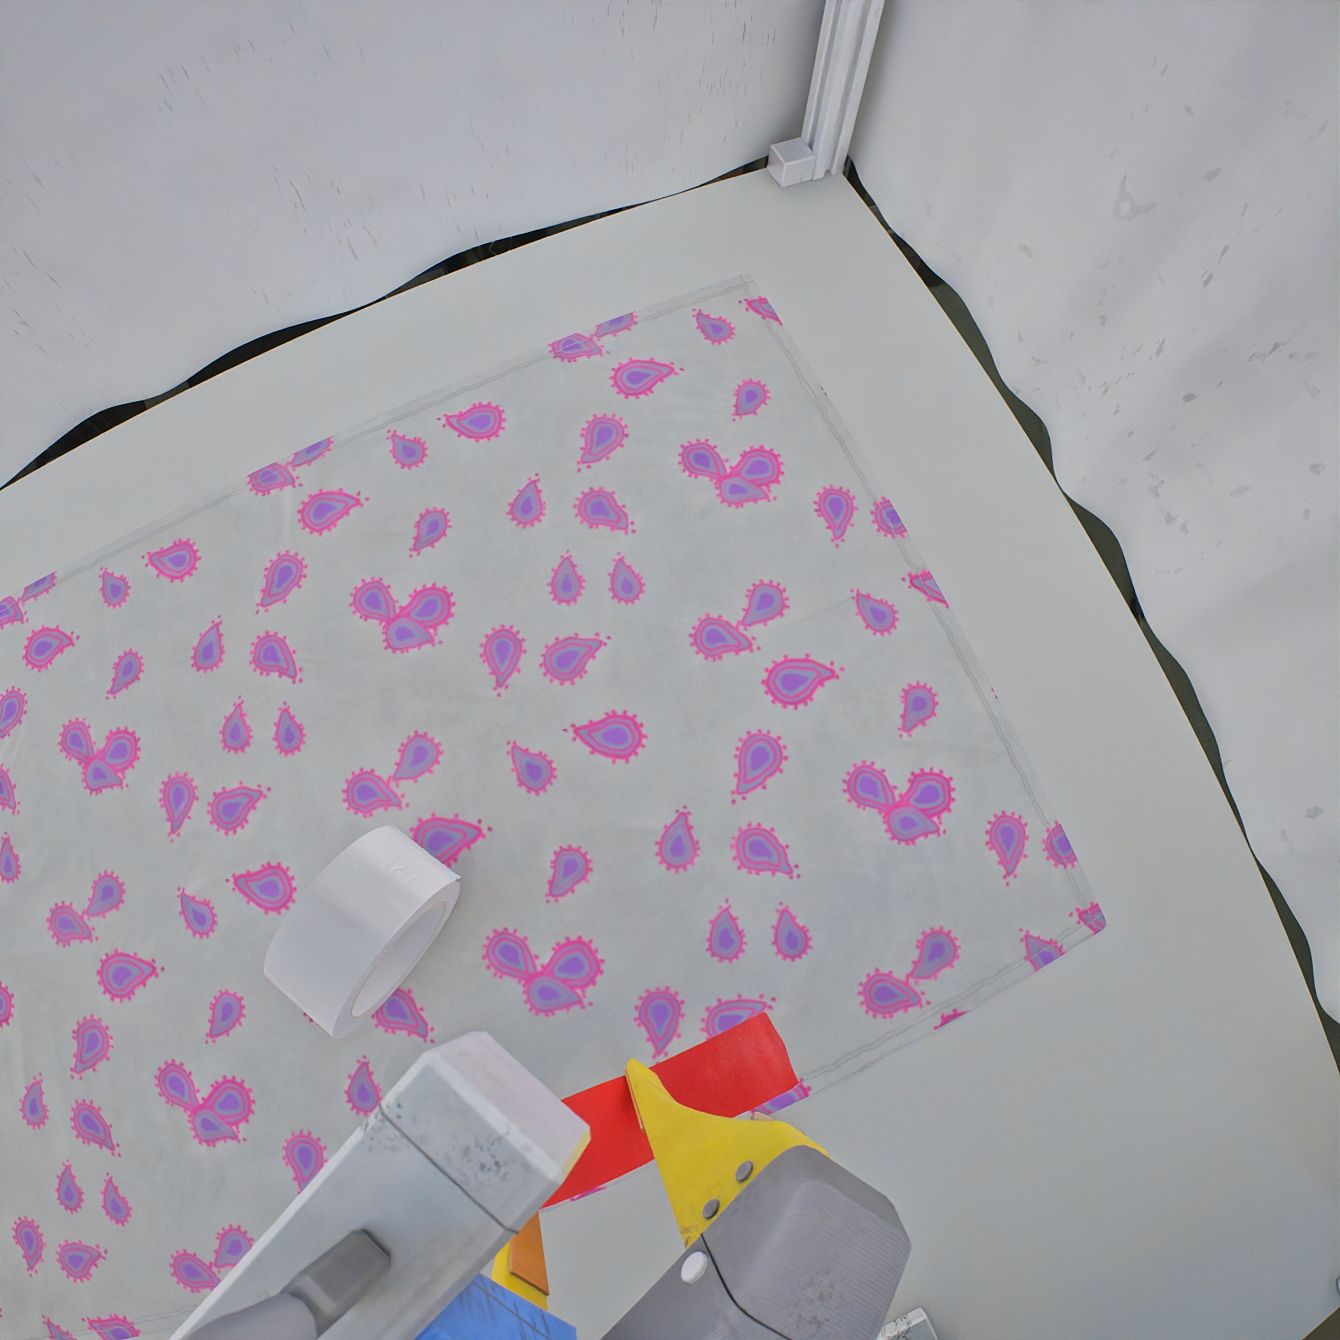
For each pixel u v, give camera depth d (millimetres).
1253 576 416
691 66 509
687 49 493
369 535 540
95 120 364
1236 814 1277
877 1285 115
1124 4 329
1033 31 388
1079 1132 438
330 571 533
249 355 1012
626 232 612
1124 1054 451
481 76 464
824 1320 109
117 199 416
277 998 459
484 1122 97
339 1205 95
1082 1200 426
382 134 470
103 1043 446
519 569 534
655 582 532
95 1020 450
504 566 534
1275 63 267
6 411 508
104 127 371
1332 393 330
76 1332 387
